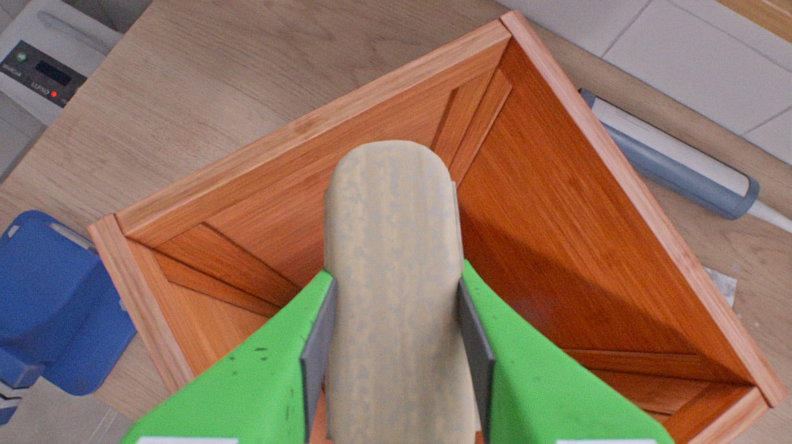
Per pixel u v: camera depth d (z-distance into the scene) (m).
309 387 0.097
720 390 0.263
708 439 0.240
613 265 0.309
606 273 0.319
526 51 0.282
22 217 0.524
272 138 0.258
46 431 1.266
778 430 0.556
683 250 0.263
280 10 0.627
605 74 0.647
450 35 0.640
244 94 0.595
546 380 0.083
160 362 0.227
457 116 0.341
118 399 0.503
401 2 0.645
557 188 0.321
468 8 0.653
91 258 0.468
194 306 0.290
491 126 0.352
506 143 0.346
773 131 0.613
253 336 0.100
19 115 1.365
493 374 0.093
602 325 0.349
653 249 0.268
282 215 0.331
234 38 0.612
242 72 0.602
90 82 0.582
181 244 0.278
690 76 0.608
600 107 0.577
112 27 1.516
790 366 0.576
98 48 0.966
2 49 0.990
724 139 0.641
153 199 0.245
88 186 0.552
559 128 0.288
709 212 0.614
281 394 0.081
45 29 1.009
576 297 0.360
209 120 0.584
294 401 0.088
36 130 1.450
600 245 0.311
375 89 0.270
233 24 0.616
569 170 0.304
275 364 0.088
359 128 0.279
